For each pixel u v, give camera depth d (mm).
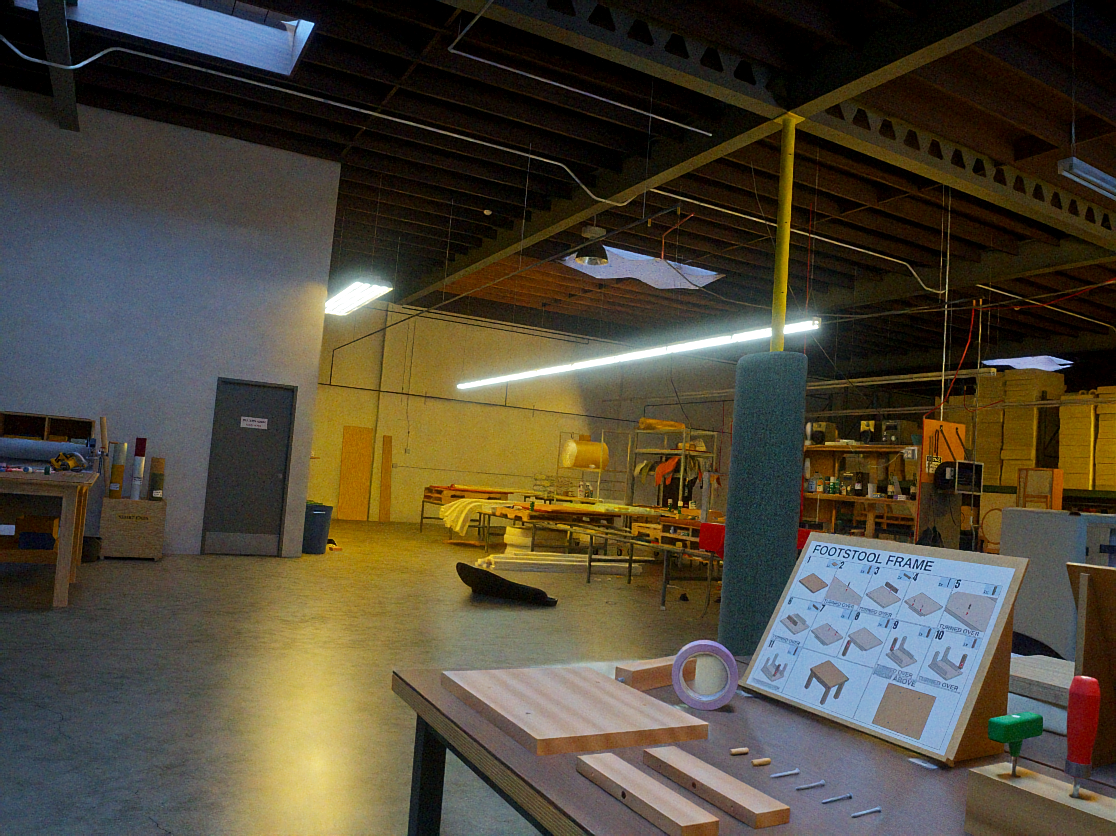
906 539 18113
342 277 16748
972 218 10996
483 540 14617
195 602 6455
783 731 1264
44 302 8676
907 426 8805
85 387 8855
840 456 10154
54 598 5763
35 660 4330
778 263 7183
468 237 13464
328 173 10149
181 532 9290
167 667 4479
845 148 9017
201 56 7620
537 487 15696
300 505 9925
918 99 7796
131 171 9099
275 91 8528
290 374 9898
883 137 7883
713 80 6908
